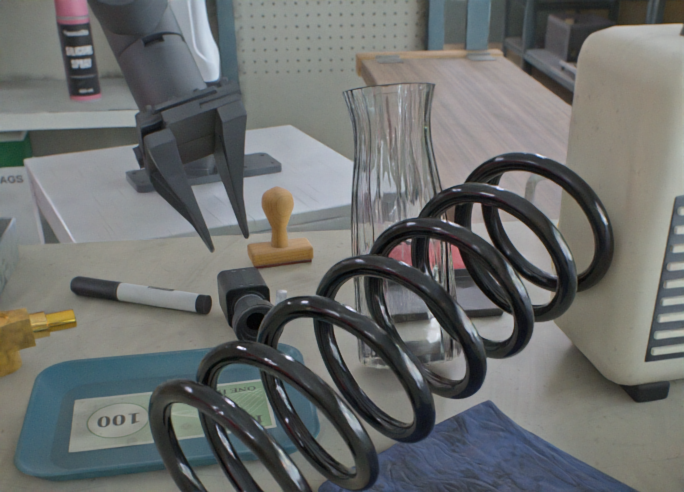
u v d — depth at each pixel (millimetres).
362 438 456
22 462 563
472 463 569
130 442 598
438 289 495
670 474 577
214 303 796
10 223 843
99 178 1167
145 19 637
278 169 1189
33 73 1992
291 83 2083
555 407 647
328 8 2009
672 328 612
